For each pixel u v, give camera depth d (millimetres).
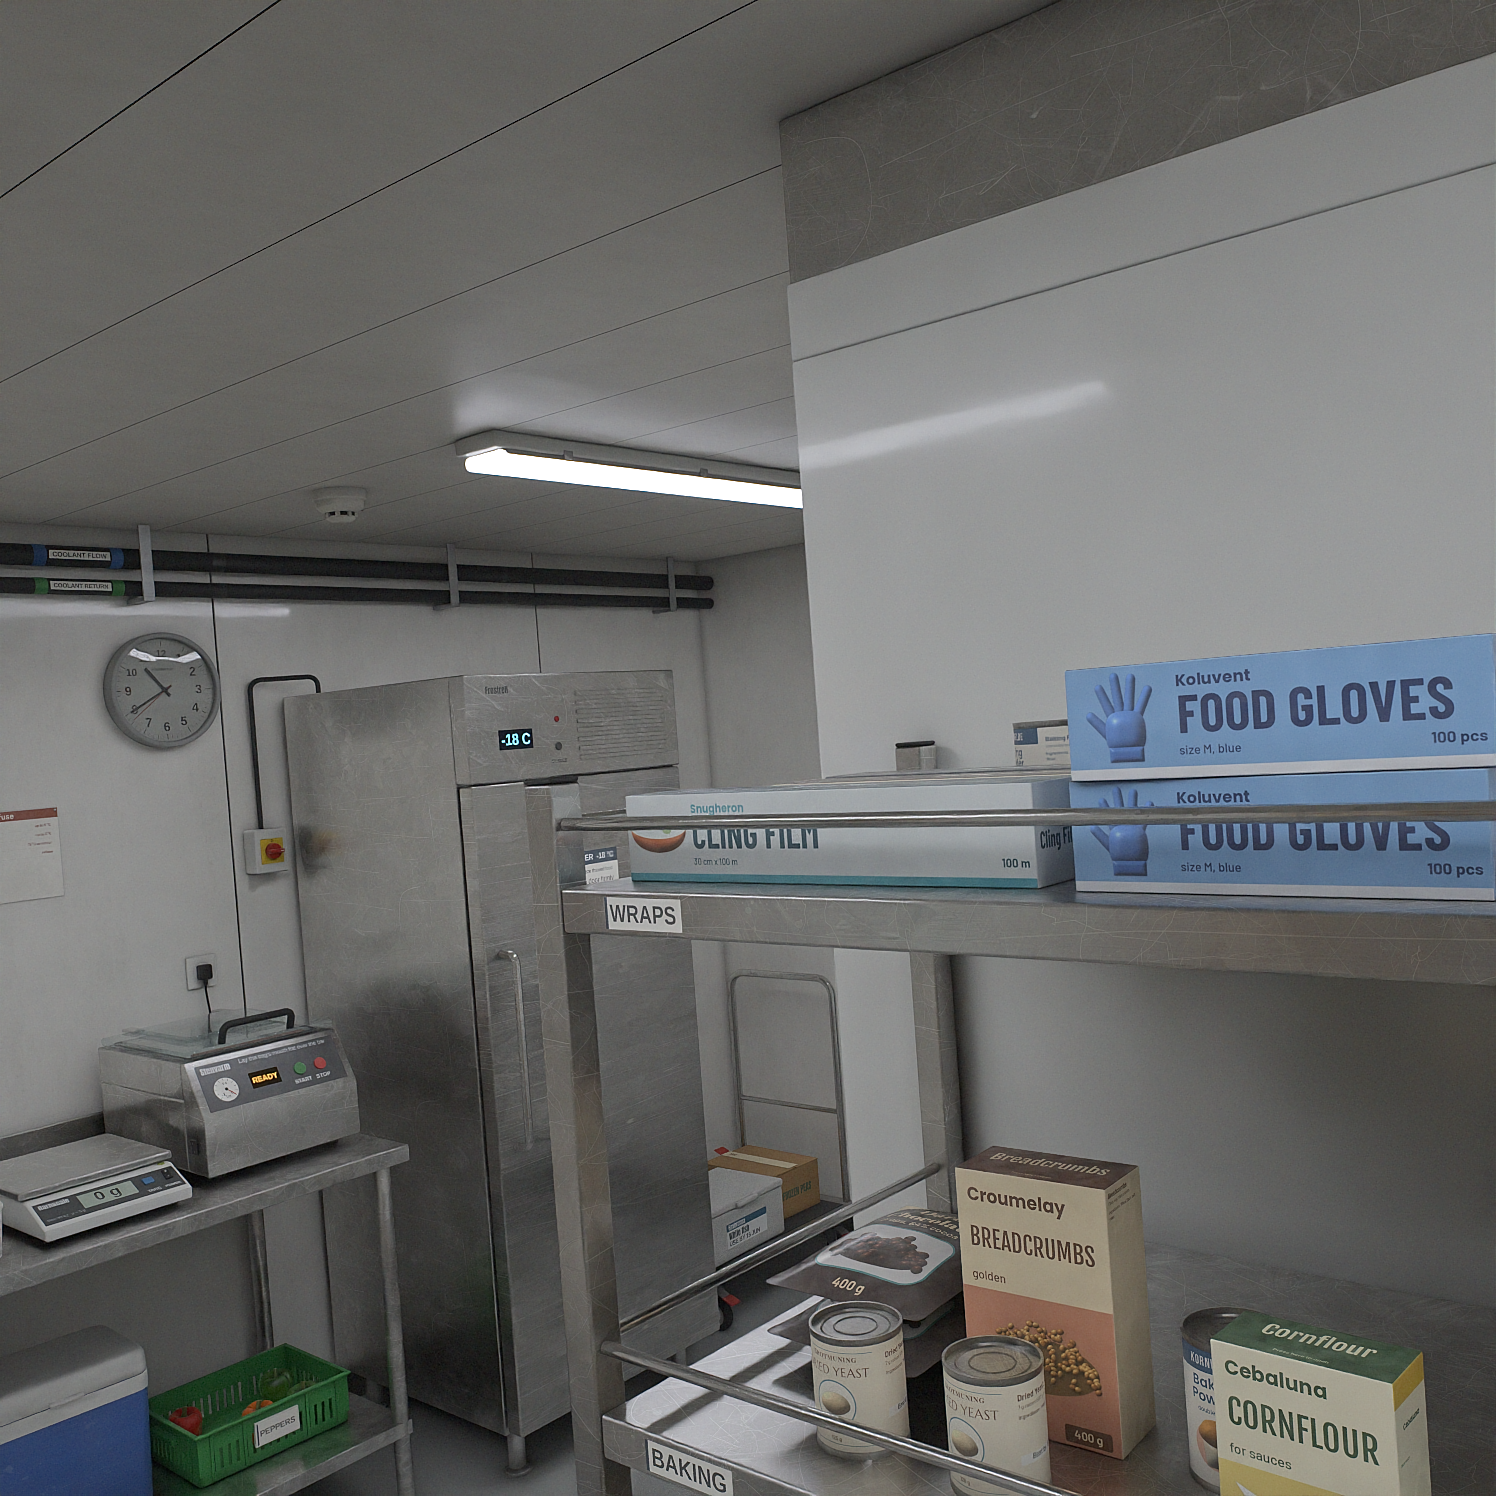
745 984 5342
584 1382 1039
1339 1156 1178
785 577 5096
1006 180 1323
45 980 3523
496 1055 3522
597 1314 1037
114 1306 3618
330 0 1190
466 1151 3600
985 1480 828
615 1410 1038
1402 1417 716
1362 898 704
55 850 3550
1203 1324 909
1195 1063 1253
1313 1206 1194
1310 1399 737
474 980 3540
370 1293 3917
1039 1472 881
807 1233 1237
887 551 1430
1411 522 1111
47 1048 3520
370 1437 3396
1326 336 1143
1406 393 1107
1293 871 724
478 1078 3553
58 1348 3203
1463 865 672
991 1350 921
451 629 4502
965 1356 915
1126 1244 937
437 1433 3887
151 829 3742
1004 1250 964
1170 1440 940
